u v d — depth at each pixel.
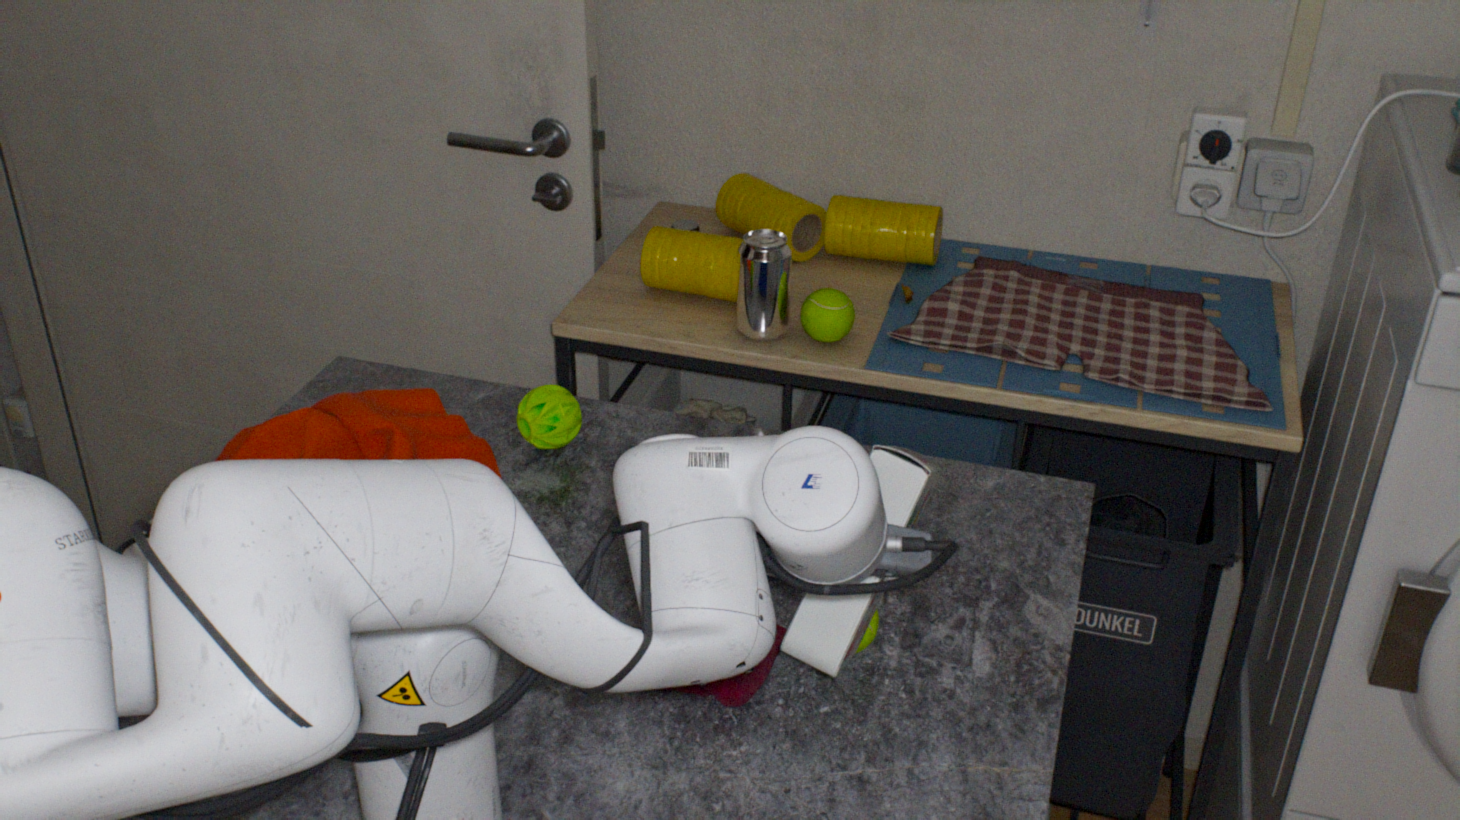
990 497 1.590
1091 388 1.686
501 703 0.768
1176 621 1.825
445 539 0.691
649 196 2.176
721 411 2.120
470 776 0.961
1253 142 1.866
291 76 2.041
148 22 2.074
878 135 2.026
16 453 2.849
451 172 2.033
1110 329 1.802
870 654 1.360
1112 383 1.694
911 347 1.765
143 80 2.127
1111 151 1.943
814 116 2.039
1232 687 1.796
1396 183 1.539
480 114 1.973
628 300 1.869
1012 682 1.330
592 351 1.825
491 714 0.762
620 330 1.797
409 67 1.973
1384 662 1.436
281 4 1.989
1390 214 1.544
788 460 0.802
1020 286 1.898
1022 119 1.957
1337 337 1.754
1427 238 1.342
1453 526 1.377
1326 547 1.598
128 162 2.211
